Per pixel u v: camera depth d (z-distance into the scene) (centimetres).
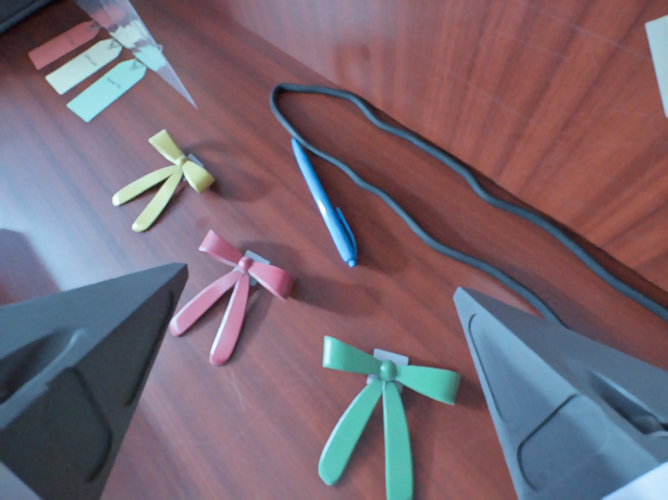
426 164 27.5
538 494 6.7
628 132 16.3
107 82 37.6
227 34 38.4
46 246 29.3
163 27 40.7
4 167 34.2
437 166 27.3
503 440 7.9
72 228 29.7
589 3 14.0
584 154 18.7
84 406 5.7
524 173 22.9
